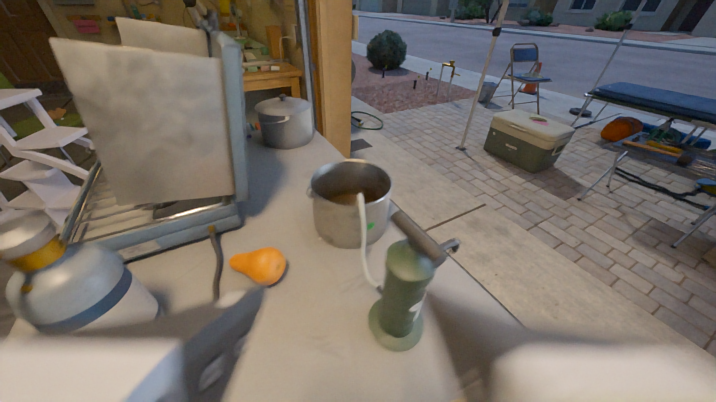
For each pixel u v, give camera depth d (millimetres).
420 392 354
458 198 1926
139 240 492
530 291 1312
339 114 2005
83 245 317
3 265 1373
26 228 257
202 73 403
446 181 2106
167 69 381
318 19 1567
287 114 843
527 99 3985
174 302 451
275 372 370
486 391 63
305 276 499
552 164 2271
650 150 1571
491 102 3828
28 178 1198
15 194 1857
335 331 417
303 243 567
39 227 263
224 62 401
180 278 490
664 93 2534
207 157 478
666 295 1310
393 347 393
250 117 2344
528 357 54
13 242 246
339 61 1776
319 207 515
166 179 466
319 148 931
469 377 71
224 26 3452
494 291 1308
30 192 1391
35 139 1130
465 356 74
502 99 3958
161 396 51
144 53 360
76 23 3210
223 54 395
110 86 363
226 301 86
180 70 389
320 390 354
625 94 2526
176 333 61
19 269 265
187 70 393
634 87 2700
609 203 1915
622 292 1319
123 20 671
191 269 507
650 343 1120
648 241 1610
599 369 51
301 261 528
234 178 517
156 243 511
